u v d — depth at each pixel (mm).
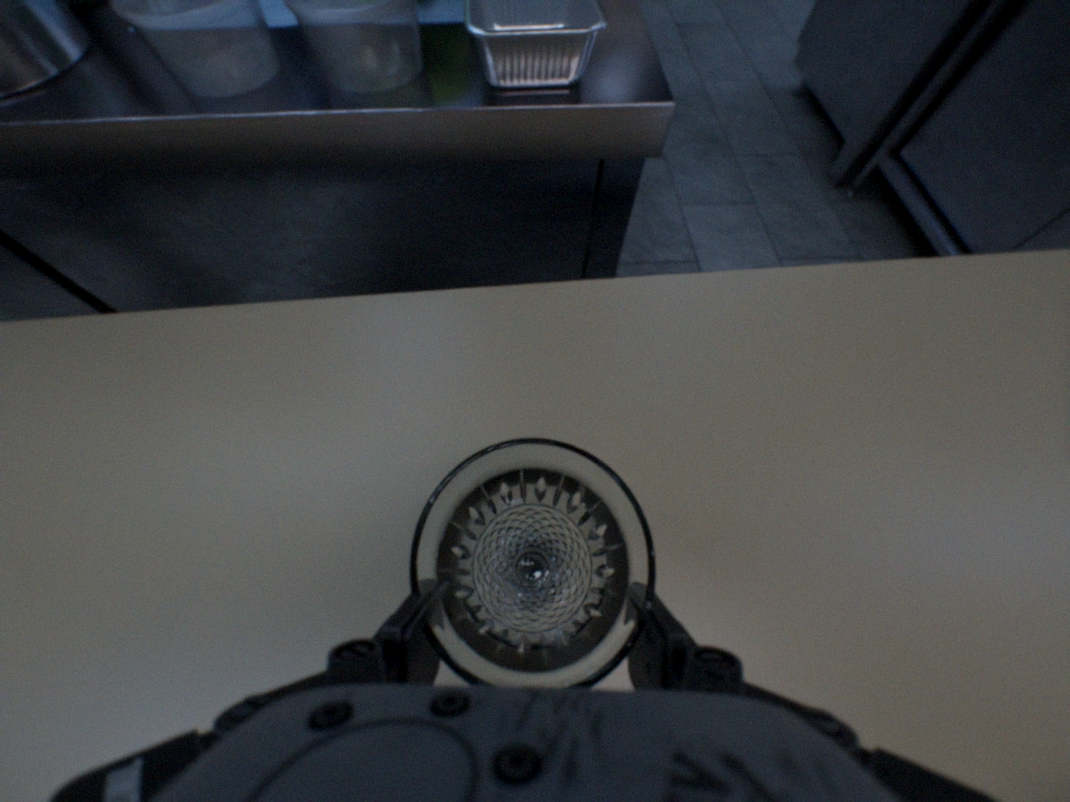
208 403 342
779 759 55
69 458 320
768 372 357
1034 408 341
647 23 2252
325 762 52
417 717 62
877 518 300
